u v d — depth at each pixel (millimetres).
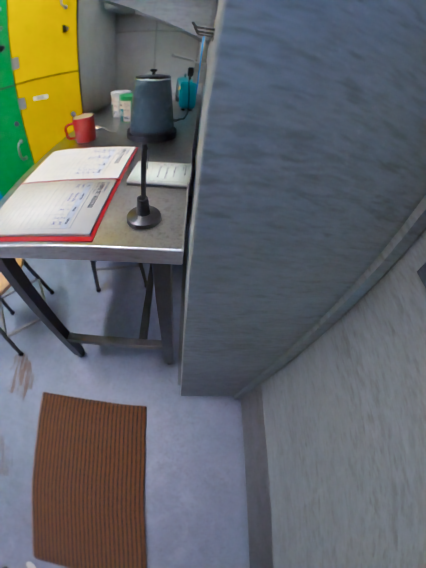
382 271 266
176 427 870
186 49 919
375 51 86
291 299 334
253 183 184
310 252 254
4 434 671
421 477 149
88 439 765
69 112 771
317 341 439
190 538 592
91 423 807
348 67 101
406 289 235
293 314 372
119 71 981
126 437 804
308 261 266
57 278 1197
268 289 311
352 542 196
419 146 138
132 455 765
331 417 354
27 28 396
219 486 743
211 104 131
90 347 1009
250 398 829
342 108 127
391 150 147
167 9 296
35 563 352
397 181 171
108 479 685
